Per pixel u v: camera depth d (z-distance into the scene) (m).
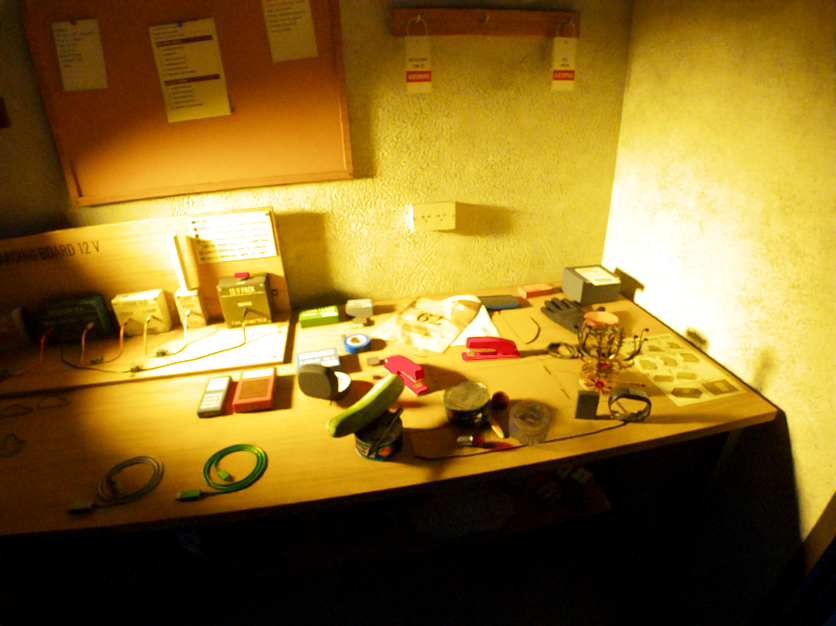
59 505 0.642
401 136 1.104
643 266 1.179
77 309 1.059
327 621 1.274
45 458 0.735
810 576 0.752
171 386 0.932
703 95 0.887
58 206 1.018
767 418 0.787
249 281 1.102
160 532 1.212
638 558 1.222
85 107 0.927
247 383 0.892
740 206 0.841
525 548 1.475
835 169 0.637
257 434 0.791
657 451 1.198
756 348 0.844
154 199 1.059
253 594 1.351
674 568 1.047
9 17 0.819
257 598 1.339
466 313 1.163
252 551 1.276
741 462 0.904
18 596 1.081
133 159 0.999
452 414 0.780
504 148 1.163
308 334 1.120
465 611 1.291
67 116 0.927
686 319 1.038
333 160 1.090
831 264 0.669
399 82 1.045
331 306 1.201
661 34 0.973
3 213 0.995
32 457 0.737
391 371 0.940
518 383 0.898
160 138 0.991
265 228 1.104
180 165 1.027
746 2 0.735
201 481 0.692
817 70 0.634
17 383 0.932
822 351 0.701
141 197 1.036
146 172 1.018
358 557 1.256
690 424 0.767
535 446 0.742
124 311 1.086
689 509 0.961
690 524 0.962
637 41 1.060
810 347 0.724
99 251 1.050
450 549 1.486
